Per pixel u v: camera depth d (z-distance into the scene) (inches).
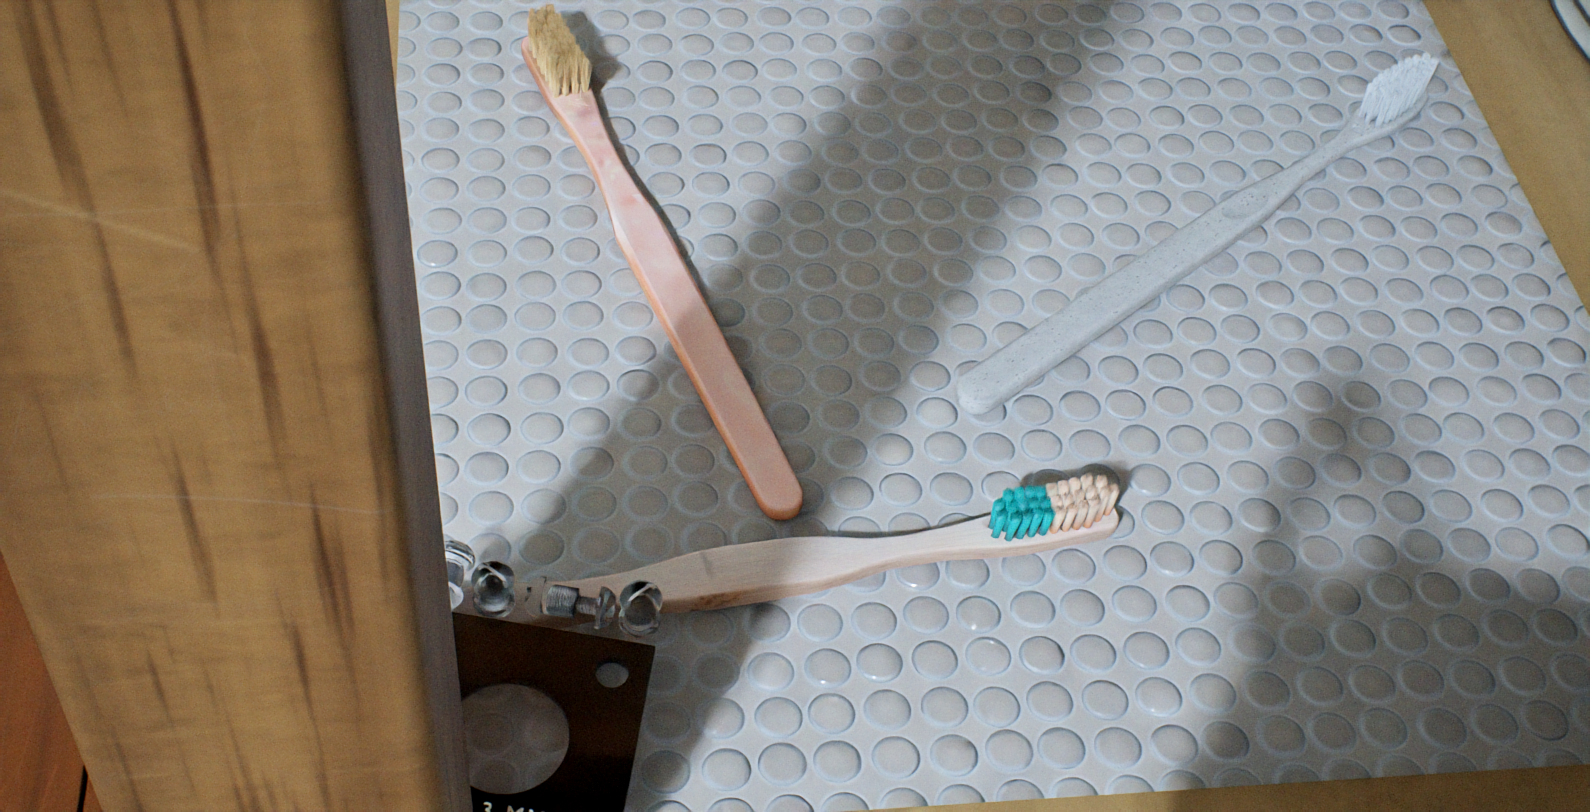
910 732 15.53
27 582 8.26
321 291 7.15
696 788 15.06
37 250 6.85
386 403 7.75
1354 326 18.97
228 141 6.58
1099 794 15.26
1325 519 17.31
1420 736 15.84
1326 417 18.12
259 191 6.76
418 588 8.80
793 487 16.89
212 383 7.45
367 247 7.11
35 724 23.09
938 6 21.95
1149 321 18.81
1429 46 22.08
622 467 17.15
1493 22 22.47
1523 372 18.70
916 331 18.52
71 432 7.57
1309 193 20.24
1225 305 19.04
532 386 17.72
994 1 22.09
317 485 7.97
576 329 18.22
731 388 17.61
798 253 19.11
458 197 19.32
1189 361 18.49
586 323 18.29
